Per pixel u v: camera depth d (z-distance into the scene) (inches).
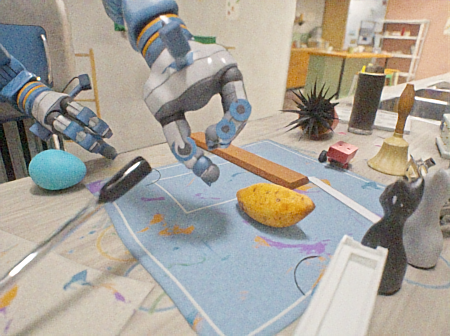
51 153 17.16
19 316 10.05
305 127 28.35
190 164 12.42
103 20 92.69
